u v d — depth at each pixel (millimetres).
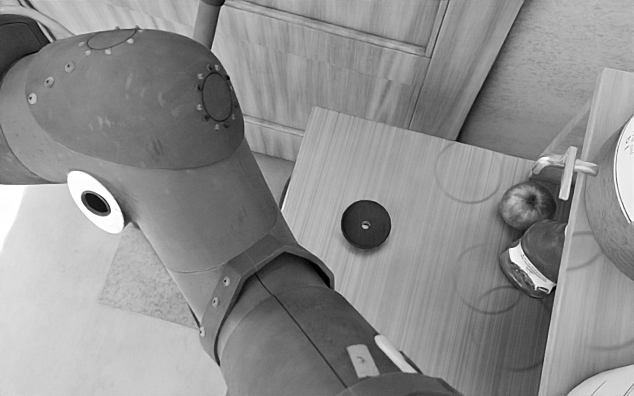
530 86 1306
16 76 428
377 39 1213
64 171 427
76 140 397
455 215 971
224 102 408
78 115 390
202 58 399
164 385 1727
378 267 947
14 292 1784
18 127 423
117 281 1793
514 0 1015
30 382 1724
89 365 1737
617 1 1039
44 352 1744
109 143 389
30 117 415
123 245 1820
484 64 1188
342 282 940
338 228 961
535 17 1115
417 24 1155
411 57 1227
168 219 422
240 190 433
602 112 712
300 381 335
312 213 966
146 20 1398
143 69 382
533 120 1423
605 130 707
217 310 433
